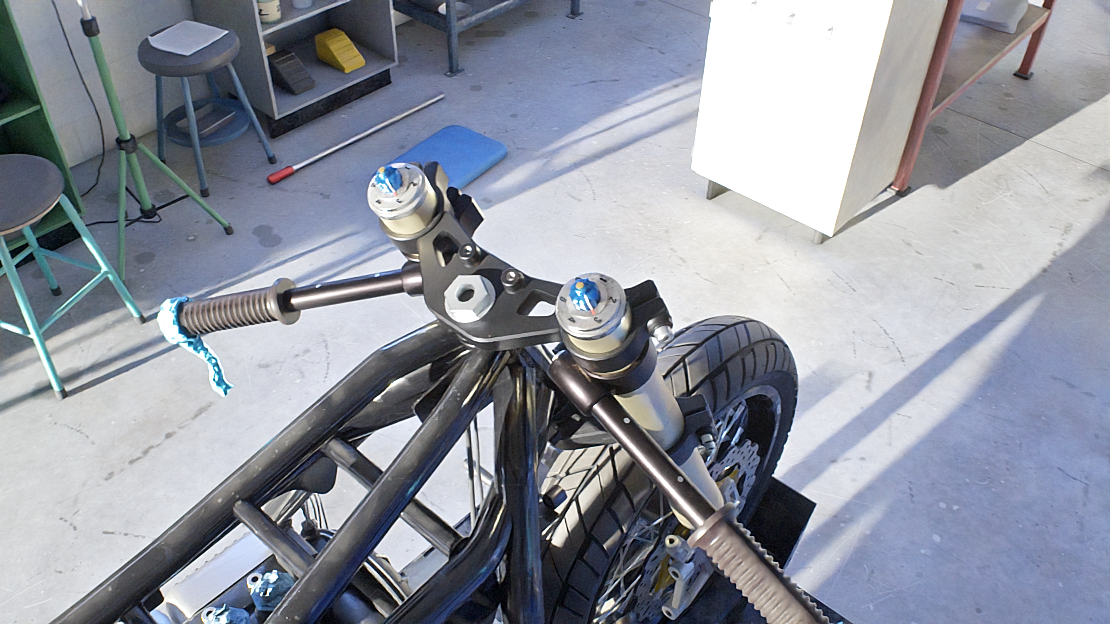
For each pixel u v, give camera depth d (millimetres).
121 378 2467
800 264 2862
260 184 3137
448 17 3560
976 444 2340
